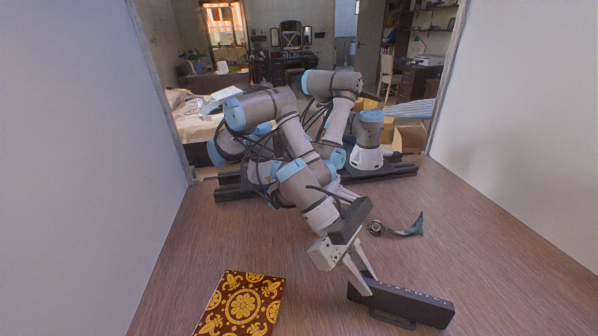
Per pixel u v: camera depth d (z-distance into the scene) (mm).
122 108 568
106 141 497
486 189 801
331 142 650
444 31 3925
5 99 312
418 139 3051
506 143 715
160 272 607
